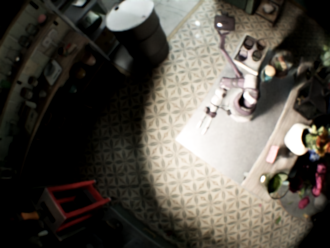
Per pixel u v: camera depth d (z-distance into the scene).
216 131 0.963
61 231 1.135
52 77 1.205
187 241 1.510
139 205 1.711
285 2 1.683
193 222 1.546
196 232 1.513
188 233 1.530
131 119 1.904
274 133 0.733
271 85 0.922
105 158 1.898
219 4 1.924
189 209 1.586
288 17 1.644
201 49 1.861
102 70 1.607
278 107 0.889
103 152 1.917
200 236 1.492
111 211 1.545
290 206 1.069
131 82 1.988
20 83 1.116
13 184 1.202
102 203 1.541
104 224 1.416
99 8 1.923
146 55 1.719
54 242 0.998
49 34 1.124
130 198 1.747
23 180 1.293
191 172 1.657
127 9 1.337
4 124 1.111
